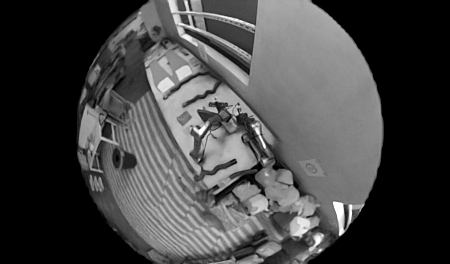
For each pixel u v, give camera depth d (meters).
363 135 0.227
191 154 0.921
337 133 0.413
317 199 0.952
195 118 1.164
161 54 1.556
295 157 0.999
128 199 1.544
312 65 0.344
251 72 0.780
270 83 0.694
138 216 1.434
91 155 1.024
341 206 0.576
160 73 1.386
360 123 0.234
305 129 0.662
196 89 1.261
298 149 0.876
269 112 0.951
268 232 1.321
